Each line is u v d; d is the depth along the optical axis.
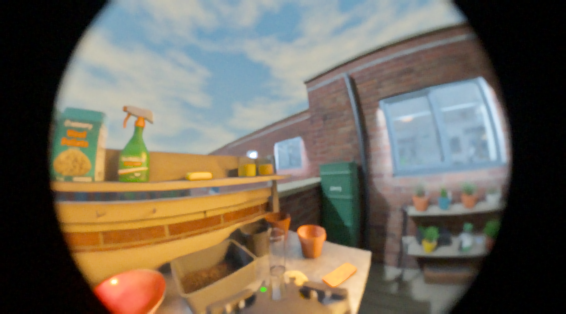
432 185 0.758
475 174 0.465
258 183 3.999
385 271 0.840
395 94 1.023
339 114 1.471
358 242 1.150
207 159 0.453
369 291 0.679
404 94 0.964
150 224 0.286
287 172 3.166
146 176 0.245
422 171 0.850
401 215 0.926
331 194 1.130
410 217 0.862
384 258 0.948
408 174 0.911
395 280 0.684
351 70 1.348
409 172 0.937
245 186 4.562
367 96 1.230
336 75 1.496
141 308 0.101
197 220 0.425
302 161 2.897
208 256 0.332
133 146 0.224
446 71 0.607
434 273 0.463
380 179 1.118
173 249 0.298
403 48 0.879
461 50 0.425
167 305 0.146
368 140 1.231
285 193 0.826
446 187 0.660
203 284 0.247
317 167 1.653
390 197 1.028
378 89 1.139
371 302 0.565
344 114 1.426
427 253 0.533
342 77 1.437
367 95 1.229
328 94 1.581
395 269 0.812
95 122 0.144
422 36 0.692
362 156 1.203
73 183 0.088
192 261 0.289
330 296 0.072
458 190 0.573
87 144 0.128
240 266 0.350
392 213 0.995
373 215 1.122
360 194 1.247
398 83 0.982
